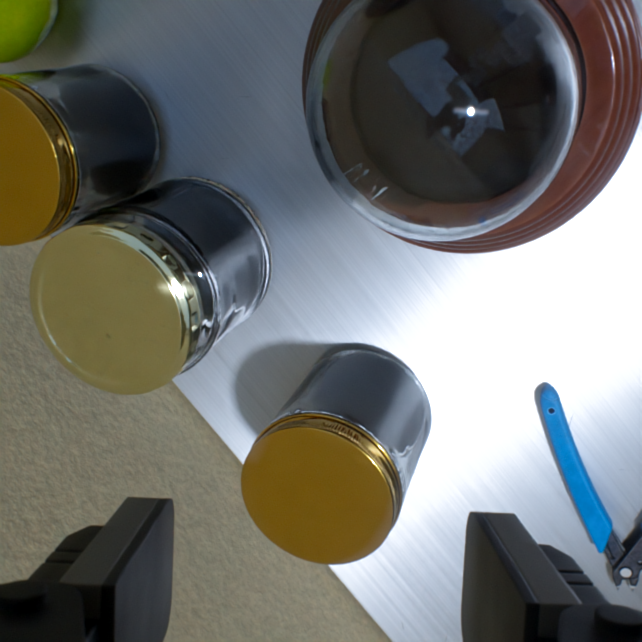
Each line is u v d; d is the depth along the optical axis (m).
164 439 0.445
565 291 0.383
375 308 0.415
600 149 0.336
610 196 0.361
